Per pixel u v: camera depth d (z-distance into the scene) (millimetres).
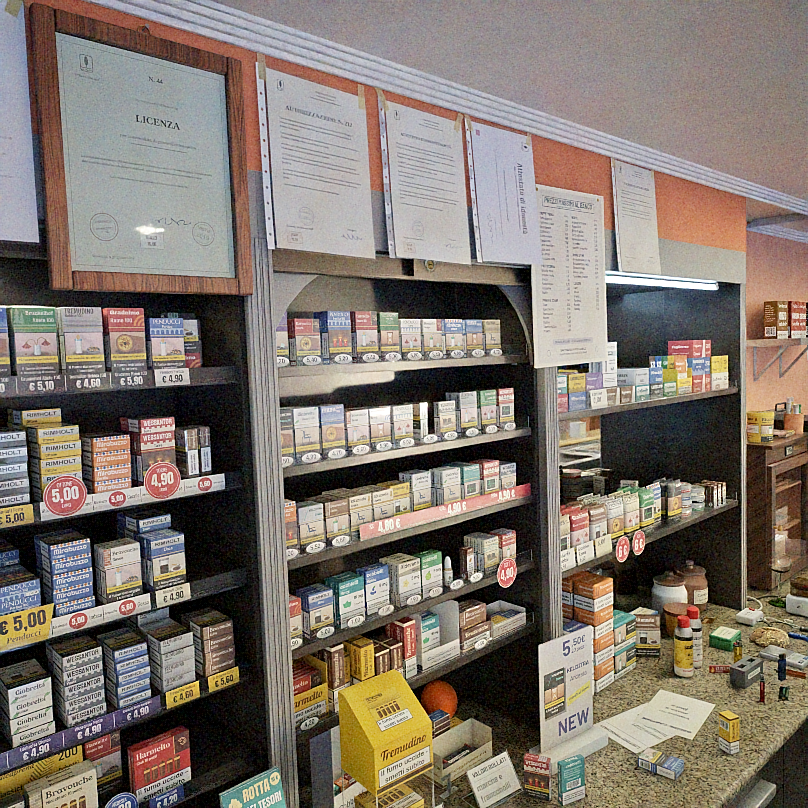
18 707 976
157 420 1098
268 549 1172
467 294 1847
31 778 1045
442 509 1525
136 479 1103
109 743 1123
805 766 1903
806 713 1828
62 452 1004
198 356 1165
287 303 1226
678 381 2196
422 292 1792
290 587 1545
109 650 1082
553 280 1675
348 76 1247
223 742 1265
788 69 1386
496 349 1633
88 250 959
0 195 889
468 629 1611
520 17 1126
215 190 1083
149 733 1304
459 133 1449
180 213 1046
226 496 1240
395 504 1474
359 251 1256
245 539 1200
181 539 1131
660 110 1604
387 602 1457
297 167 1174
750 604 2574
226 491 1239
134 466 1105
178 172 1042
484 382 1826
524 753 1683
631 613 2323
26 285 1172
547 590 1738
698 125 1726
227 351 1197
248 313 1136
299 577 1561
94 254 964
